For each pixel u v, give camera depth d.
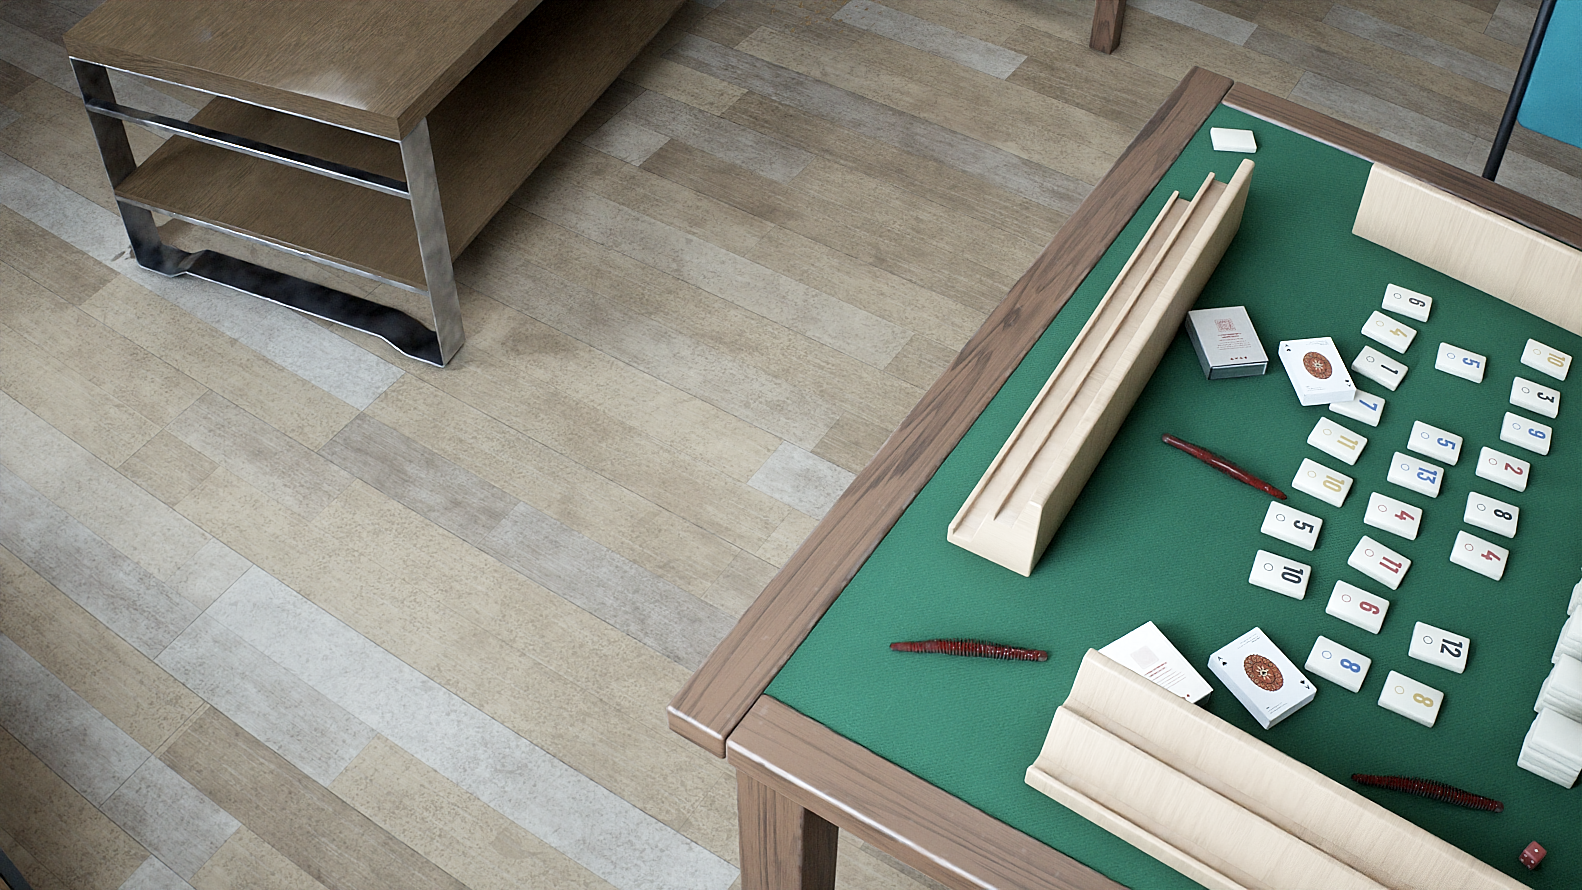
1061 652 0.994
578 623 1.928
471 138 2.338
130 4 2.105
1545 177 2.603
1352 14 2.950
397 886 1.675
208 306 2.319
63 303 2.325
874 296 2.345
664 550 2.009
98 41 2.039
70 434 2.133
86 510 2.037
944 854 0.892
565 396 2.195
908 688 0.974
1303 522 1.061
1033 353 1.181
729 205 2.490
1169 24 2.893
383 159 2.302
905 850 0.902
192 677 1.857
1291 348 1.167
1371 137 1.383
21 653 1.871
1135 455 1.111
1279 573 1.030
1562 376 1.169
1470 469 1.106
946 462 1.105
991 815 0.913
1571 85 1.578
